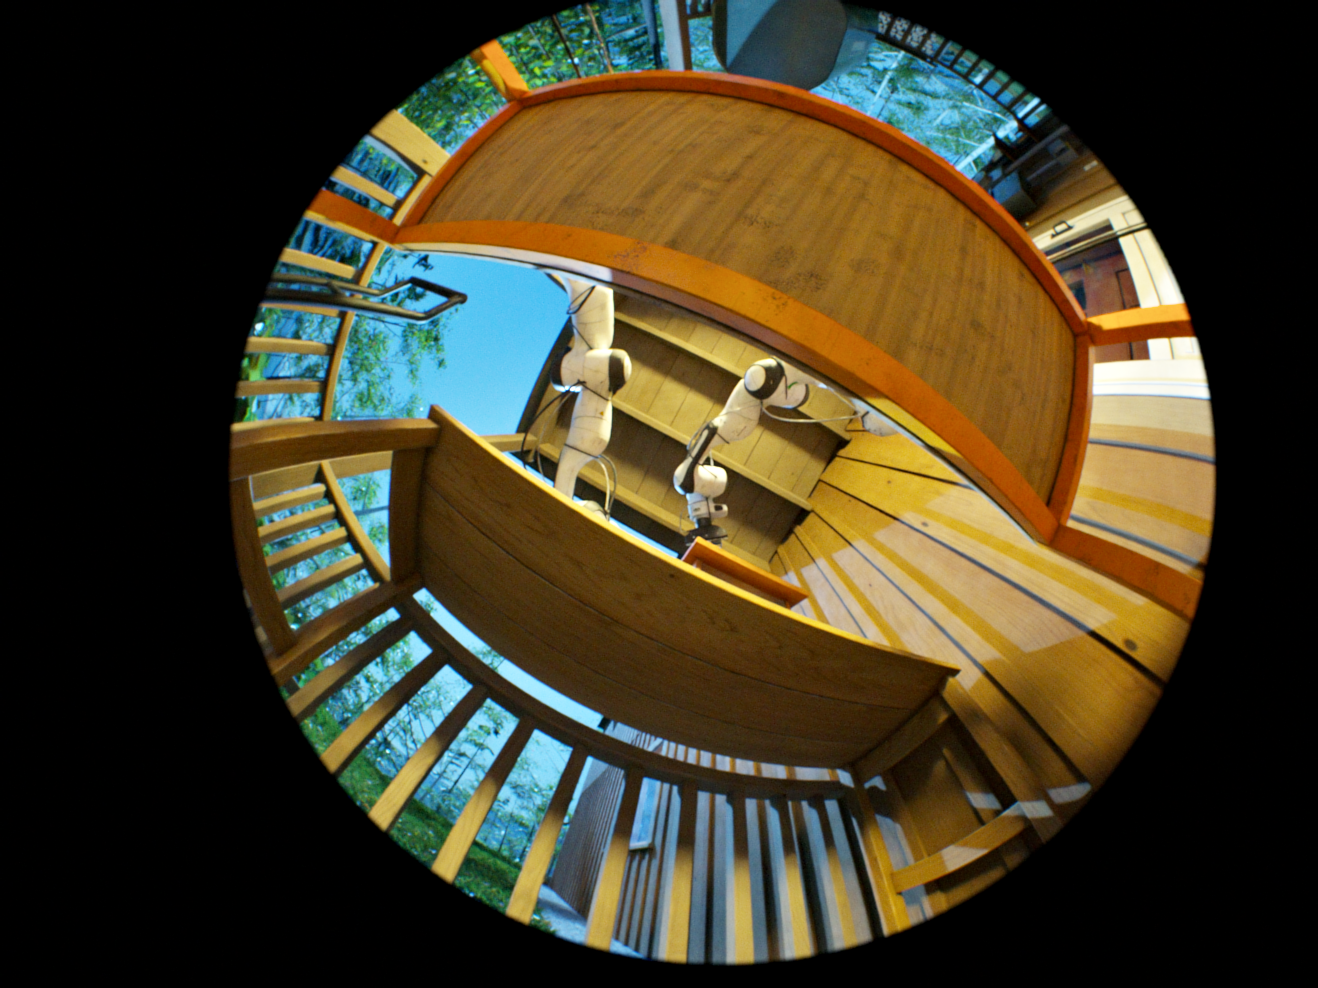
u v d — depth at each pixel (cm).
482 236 16.5
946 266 20.2
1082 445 19.2
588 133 17.1
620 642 40.1
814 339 18.6
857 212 19.6
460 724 24.1
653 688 41.6
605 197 19.4
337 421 14.5
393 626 28.4
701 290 18.1
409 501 33.6
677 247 20.6
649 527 207.4
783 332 18.6
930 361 21.8
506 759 24.2
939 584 67.4
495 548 38.1
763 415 196.3
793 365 23.1
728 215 20.0
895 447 127.4
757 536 208.0
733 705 42.1
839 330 18.5
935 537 77.0
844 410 195.4
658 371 192.1
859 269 20.7
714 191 19.5
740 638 39.7
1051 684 19.9
